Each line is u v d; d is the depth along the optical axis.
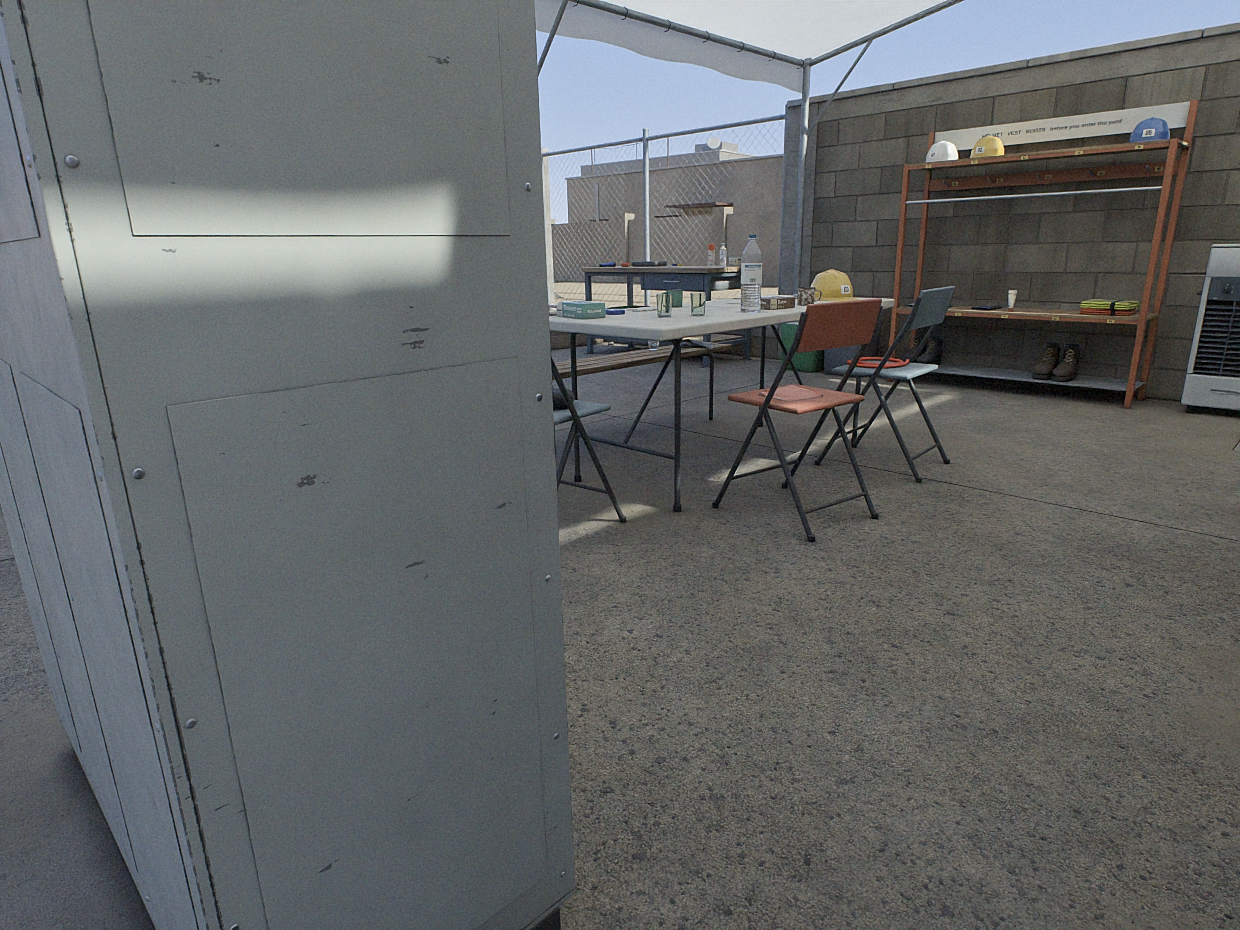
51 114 0.509
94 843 1.338
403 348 0.728
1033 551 2.522
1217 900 1.179
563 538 2.716
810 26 5.263
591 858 1.284
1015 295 5.007
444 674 0.837
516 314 0.817
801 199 6.240
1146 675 1.792
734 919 1.162
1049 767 1.485
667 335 2.623
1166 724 1.610
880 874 1.240
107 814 1.203
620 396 5.326
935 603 2.171
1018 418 4.430
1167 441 3.863
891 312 6.044
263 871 0.725
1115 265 4.905
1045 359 5.035
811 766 1.501
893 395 5.176
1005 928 1.138
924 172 5.633
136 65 0.536
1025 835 1.316
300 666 0.712
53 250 0.525
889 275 5.992
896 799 1.407
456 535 0.813
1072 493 3.095
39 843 1.341
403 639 0.789
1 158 0.587
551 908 1.052
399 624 0.782
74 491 0.691
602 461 3.696
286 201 0.626
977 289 5.542
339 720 0.753
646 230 7.804
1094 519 2.801
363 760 0.782
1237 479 3.233
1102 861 1.258
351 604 0.738
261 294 0.627
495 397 0.816
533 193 0.803
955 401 4.940
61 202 0.522
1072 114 4.895
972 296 5.583
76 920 1.183
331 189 0.650
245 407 0.633
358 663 0.756
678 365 2.803
